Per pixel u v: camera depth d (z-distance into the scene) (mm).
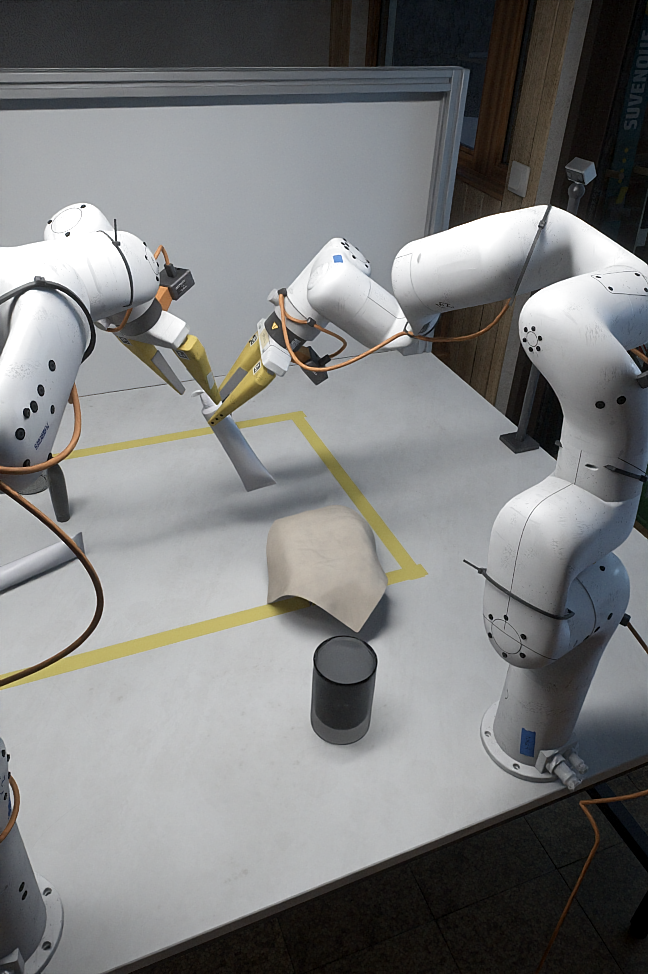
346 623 1096
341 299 954
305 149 1569
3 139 1349
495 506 1417
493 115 2321
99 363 1650
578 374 674
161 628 1131
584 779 958
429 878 1630
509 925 1559
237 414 1644
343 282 947
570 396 696
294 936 1523
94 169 1434
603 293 694
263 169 1558
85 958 765
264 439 1568
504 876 1641
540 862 1670
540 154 2039
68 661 1072
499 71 2256
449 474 1496
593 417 695
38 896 755
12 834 675
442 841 894
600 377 668
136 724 992
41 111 1348
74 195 1445
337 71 1469
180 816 892
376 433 1608
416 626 1158
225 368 1778
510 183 2149
